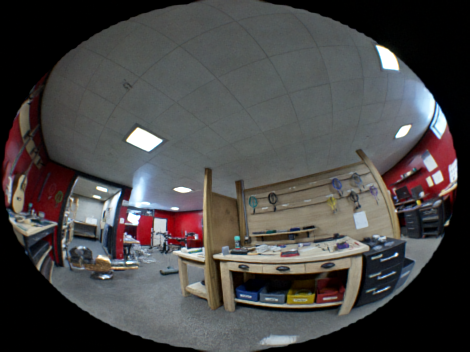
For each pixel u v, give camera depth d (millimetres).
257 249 969
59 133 515
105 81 325
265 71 438
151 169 1440
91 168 1247
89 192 2477
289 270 597
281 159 1368
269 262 687
